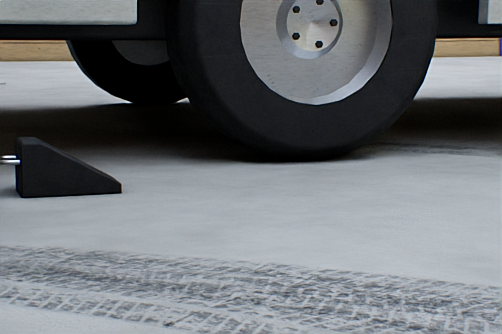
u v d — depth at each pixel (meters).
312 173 2.509
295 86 2.708
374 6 2.749
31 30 2.582
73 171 2.182
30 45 8.248
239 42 2.578
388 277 1.519
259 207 2.064
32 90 5.172
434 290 1.450
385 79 2.708
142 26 2.662
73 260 1.619
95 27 2.627
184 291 1.438
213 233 1.818
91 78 4.287
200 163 2.671
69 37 2.616
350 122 2.694
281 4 2.659
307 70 2.708
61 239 1.769
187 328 1.270
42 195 2.169
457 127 3.540
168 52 2.689
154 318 1.311
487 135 3.308
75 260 1.619
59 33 2.604
